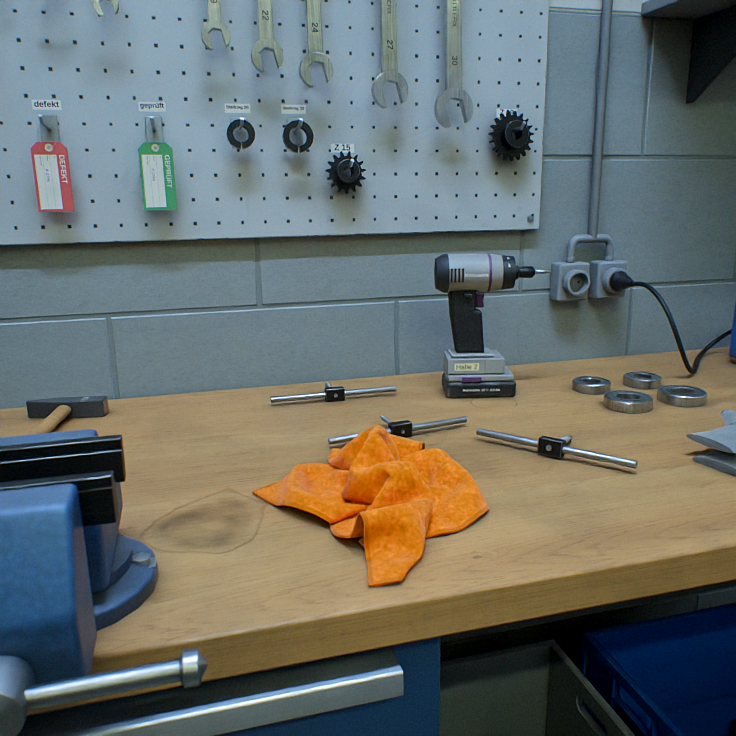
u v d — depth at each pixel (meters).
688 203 1.362
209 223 1.108
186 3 1.025
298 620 0.538
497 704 1.229
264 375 1.212
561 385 1.181
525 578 0.592
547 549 0.639
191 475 0.822
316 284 1.199
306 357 1.225
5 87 0.988
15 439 0.516
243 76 1.070
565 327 1.353
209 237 1.113
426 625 0.570
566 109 1.247
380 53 1.117
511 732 1.254
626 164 1.305
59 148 0.999
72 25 0.993
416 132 1.164
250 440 0.937
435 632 0.575
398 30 1.116
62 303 1.095
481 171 1.211
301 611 0.549
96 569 0.524
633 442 0.908
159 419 1.031
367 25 1.102
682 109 1.310
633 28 1.245
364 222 1.176
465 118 1.130
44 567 0.397
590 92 1.252
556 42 1.212
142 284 1.121
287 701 0.547
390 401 1.104
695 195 1.362
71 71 1.006
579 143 1.269
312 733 0.601
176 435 0.961
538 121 1.217
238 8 1.046
